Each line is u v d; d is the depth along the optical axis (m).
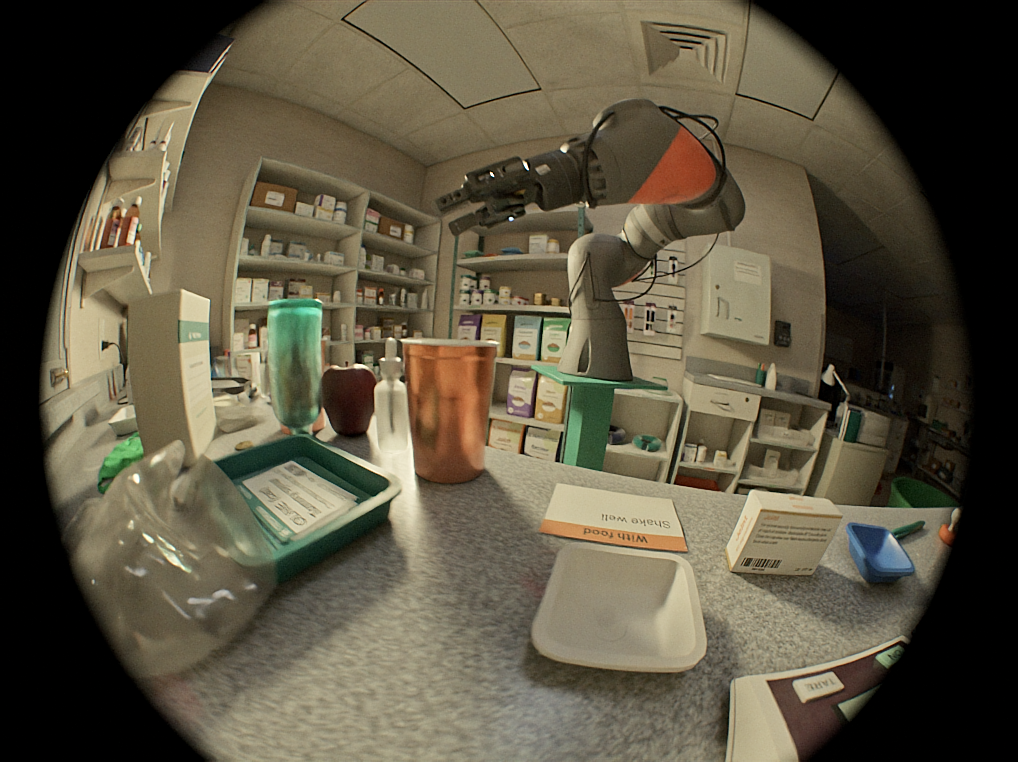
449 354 0.221
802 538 0.105
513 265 1.824
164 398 0.148
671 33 0.375
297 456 0.247
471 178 0.226
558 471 0.292
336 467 0.227
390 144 1.683
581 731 0.056
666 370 1.713
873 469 0.723
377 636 0.096
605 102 1.110
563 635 0.103
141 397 0.123
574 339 0.826
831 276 2.116
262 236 1.108
